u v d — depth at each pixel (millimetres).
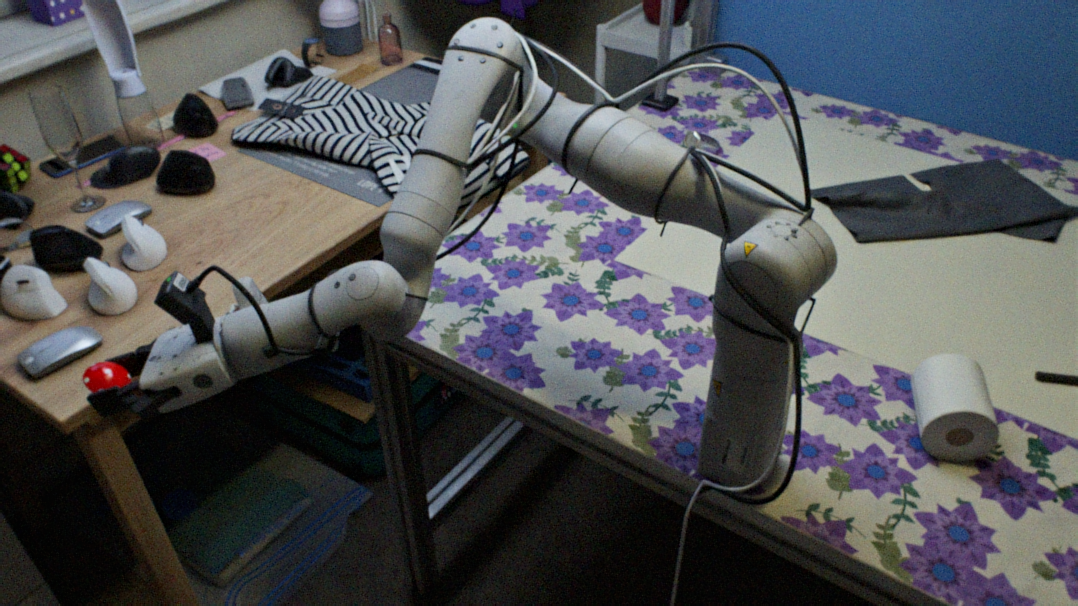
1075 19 1497
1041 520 962
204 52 1912
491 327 1239
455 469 1715
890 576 909
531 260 1370
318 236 1422
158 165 1584
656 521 1886
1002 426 1078
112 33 1574
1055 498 987
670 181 890
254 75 1931
